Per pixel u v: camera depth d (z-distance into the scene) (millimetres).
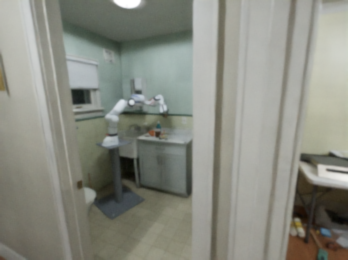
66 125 1009
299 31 364
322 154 2121
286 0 354
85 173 2532
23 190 1244
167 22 2199
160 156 2518
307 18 355
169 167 2500
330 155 2009
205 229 661
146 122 3079
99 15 1978
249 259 500
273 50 379
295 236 1826
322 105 2029
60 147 996
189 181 2571
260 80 410
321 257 1557
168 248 1707
